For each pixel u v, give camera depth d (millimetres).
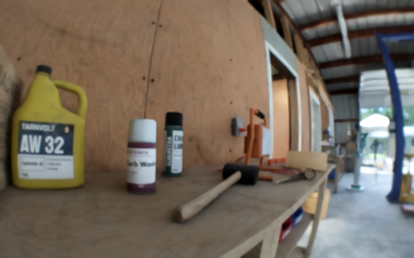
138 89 611
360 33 2321
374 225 1169
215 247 154
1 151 166
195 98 799
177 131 533
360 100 4693
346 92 5491
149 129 338
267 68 1336
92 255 112
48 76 270
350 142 5259
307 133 2224
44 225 131
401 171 1504
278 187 409
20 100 258
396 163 1620
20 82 234
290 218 708
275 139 2163
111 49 527
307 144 2224
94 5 450
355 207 1876
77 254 106
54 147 261
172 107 715
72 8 393
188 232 186
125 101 578
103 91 522
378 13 1376
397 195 1497
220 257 137
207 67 853
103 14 483
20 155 206
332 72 4621
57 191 253
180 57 738
